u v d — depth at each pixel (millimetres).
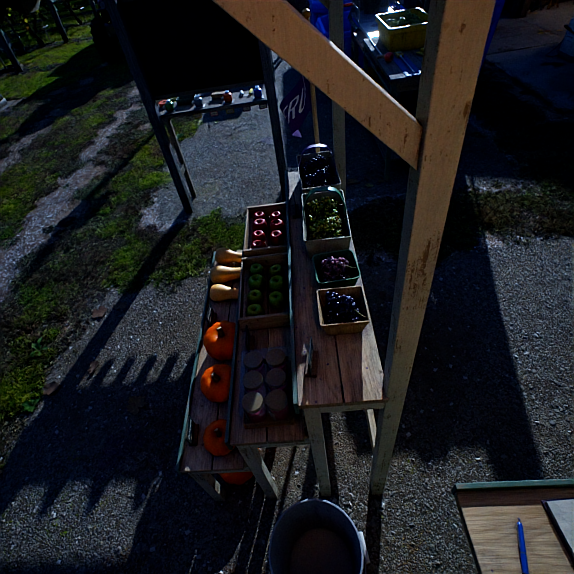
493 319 2139
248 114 4842
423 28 2955
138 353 2320
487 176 3143
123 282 2808
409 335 754
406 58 2949
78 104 6194
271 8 368
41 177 4314
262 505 1631
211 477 1510
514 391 1831
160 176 3917
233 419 1205
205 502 1671
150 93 2645
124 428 1977
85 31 11316
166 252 3005
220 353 1572
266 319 1403
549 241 2513
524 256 2448
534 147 3356
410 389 1911
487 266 2431
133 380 2180
